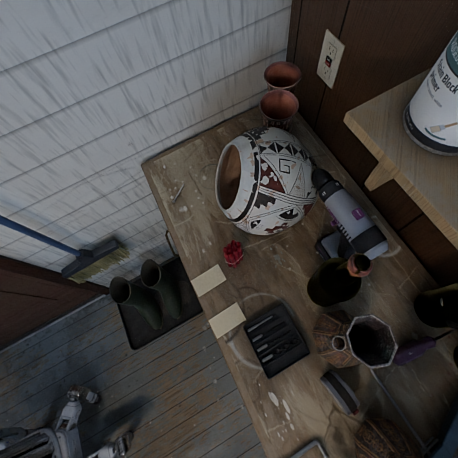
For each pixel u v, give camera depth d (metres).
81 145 0.727
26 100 0.575
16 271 1.004
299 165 0.544
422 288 0.649
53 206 0.854
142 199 1.055
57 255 1.074
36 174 0.731
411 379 0.581
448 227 0.324
